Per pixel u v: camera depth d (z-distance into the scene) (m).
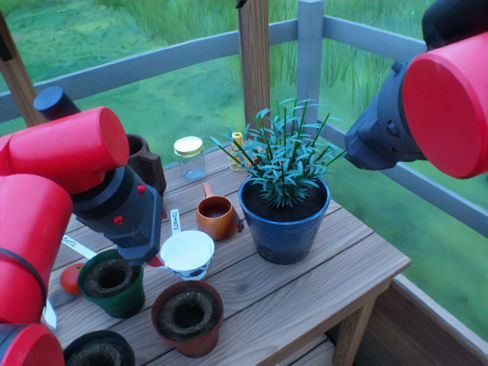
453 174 0.170
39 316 0.230
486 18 0.171
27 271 0.226
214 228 0.740
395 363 1.060
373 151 0.341
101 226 0.423
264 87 1.032
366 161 0.342
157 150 2.563
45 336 0.167
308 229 0.623
